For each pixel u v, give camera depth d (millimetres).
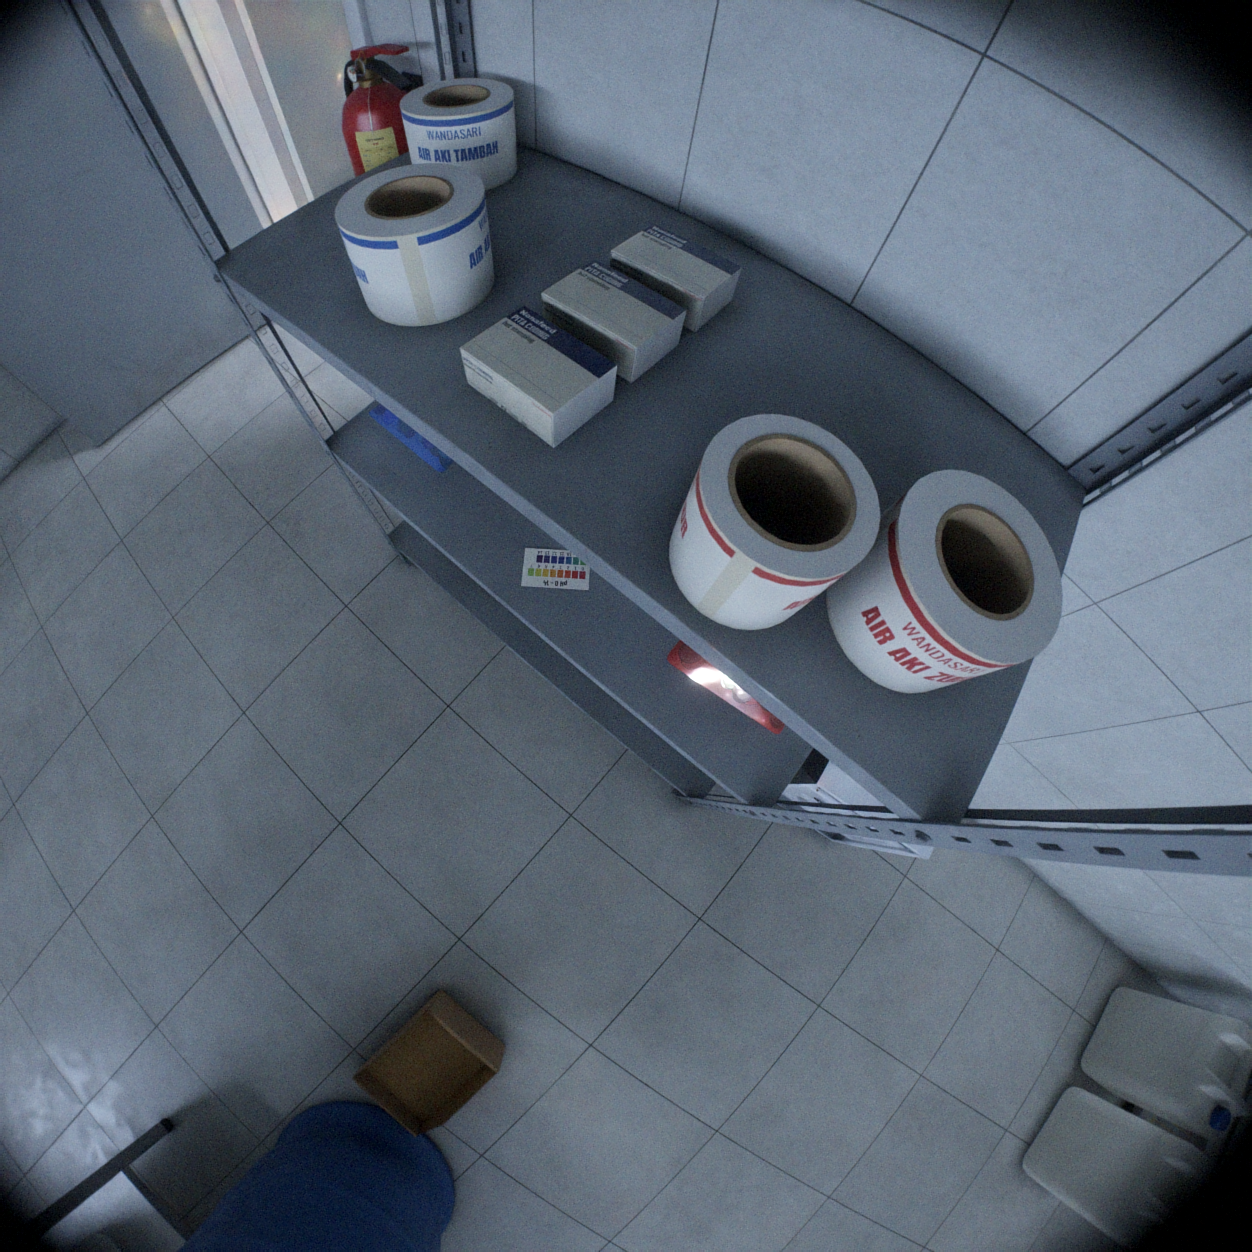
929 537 294
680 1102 950
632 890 1123
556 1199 850
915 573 285
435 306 446
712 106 426
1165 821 181
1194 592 422
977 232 365
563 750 1225
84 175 869
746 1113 941
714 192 512
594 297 426
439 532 828
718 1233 824
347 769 1177
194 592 1300
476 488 859
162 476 1422
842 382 469
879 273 465
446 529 831
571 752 1225
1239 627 396
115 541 1338
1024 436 469
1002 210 335
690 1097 955
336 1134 786
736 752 736
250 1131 846
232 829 1102
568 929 1086
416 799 1166
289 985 989
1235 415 294
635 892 1122
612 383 415
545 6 416
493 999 1020
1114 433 396
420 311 446
